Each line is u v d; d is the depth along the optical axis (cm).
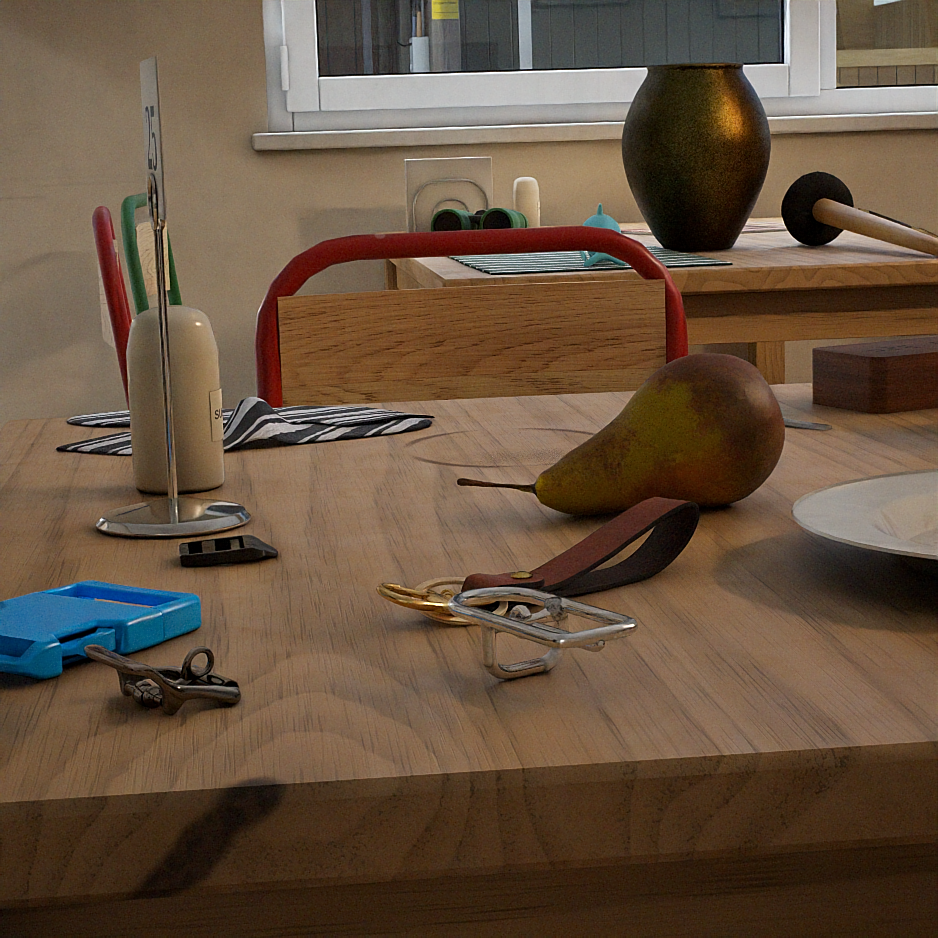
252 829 55.8
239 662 69.3
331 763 57.8
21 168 363.4
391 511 96.0
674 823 57.2
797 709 61.7
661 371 93.7
